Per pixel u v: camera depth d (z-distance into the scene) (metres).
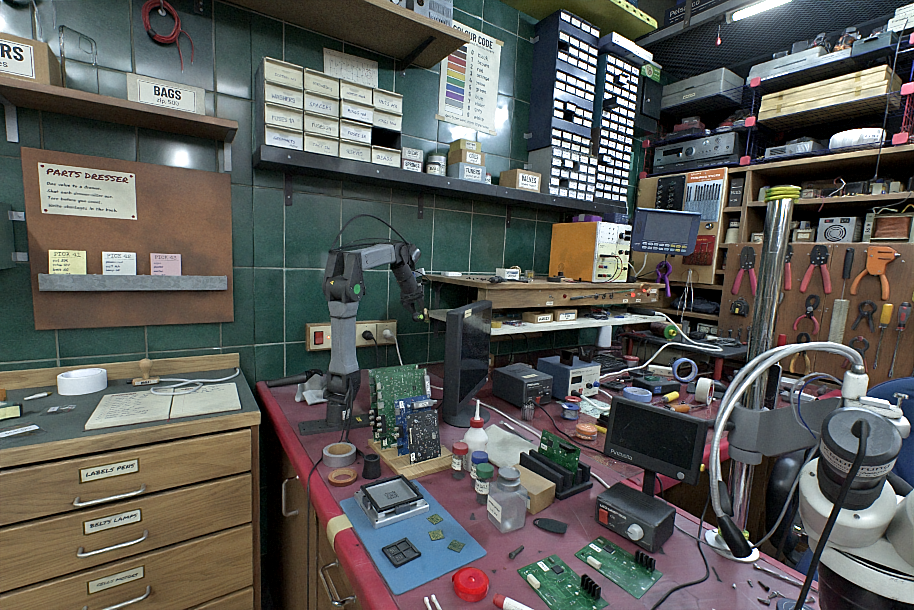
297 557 1.106
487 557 0.662
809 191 1.845
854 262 1.674
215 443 0.992
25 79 0.945
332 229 1.534
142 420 0.947
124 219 1.192
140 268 1.227
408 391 1.029
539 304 1.555
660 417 0.809
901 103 1.810
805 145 1.825
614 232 1.773
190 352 1.340
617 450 0.855
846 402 0.513
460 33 1.402
